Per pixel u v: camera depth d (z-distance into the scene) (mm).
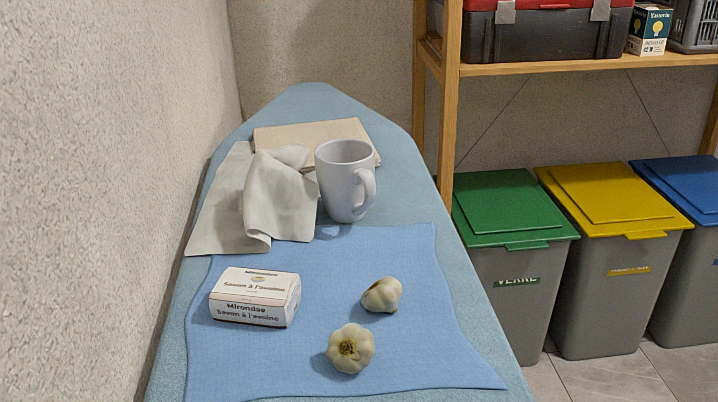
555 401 1577
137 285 614
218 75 1299
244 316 615
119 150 590
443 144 1365
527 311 1570
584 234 1469
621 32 1293
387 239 761
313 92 1299
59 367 415
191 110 972
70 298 445
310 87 1331
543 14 1260
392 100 1723
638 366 1674
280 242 763
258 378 553
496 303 1541
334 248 747
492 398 524
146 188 676
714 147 1868
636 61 1312
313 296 662
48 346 401
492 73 1293
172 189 801
